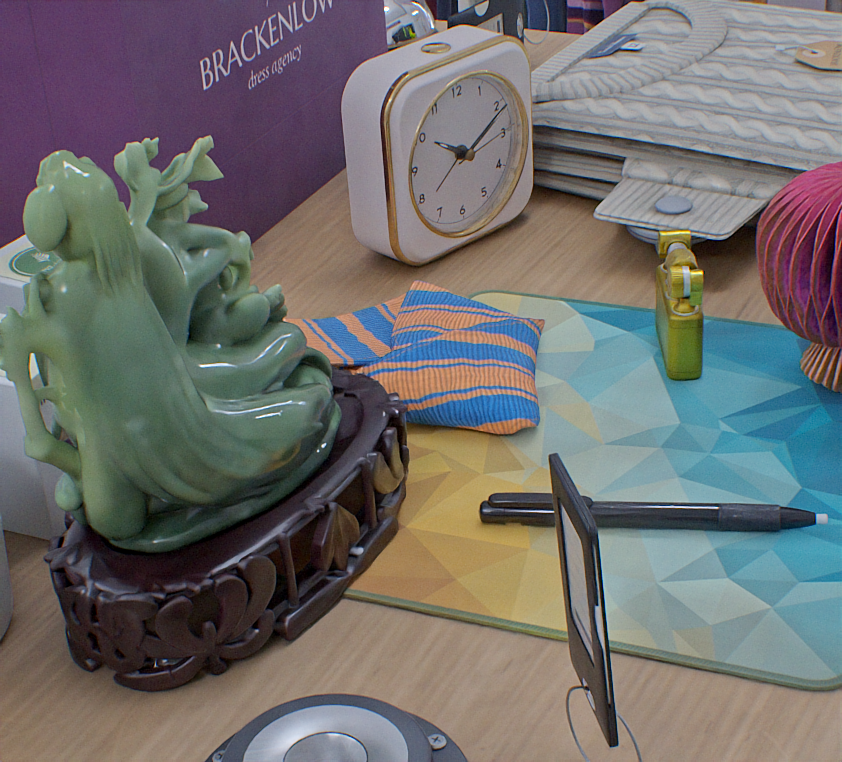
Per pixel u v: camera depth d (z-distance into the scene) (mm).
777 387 781
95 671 645
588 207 963
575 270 899
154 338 586
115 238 569
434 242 906
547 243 928
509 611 655
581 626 558
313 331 840
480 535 698
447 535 700
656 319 827
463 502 719
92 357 576
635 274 890
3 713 628
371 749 571
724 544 682
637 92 968
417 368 768
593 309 856
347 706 590
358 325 851
